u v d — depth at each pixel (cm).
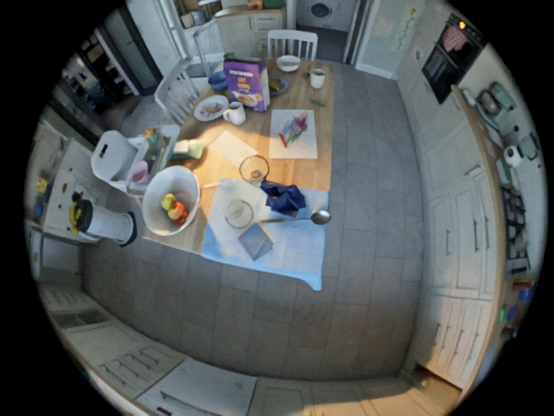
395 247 142.3
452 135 102.7
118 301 124.8
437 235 120.0
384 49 161.7
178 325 123.6
